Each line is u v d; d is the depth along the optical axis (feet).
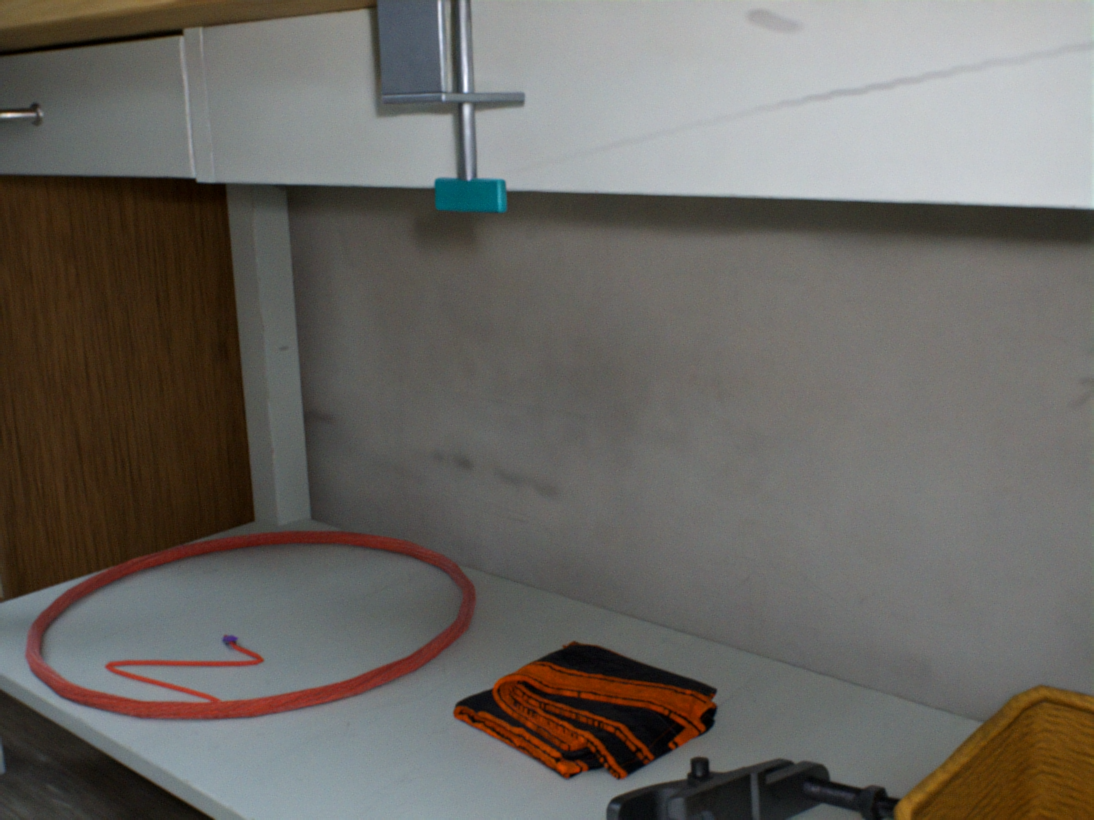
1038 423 3.318
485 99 1.790
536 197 4.326
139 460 5.201
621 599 4.450
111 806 4.184
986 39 1.504
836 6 1.623
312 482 5.537
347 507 5.404
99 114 2.862
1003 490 3.421
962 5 1.515
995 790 2.639
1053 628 3.406
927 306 3.459
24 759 4.507
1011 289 3.292
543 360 4.462
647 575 4.345
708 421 4.037
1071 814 2.781
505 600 4.376
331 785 3.184
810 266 3.675
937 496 3.557
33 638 4.016
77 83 2.899
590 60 1.905
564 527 4.564
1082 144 1.456
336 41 2.276
